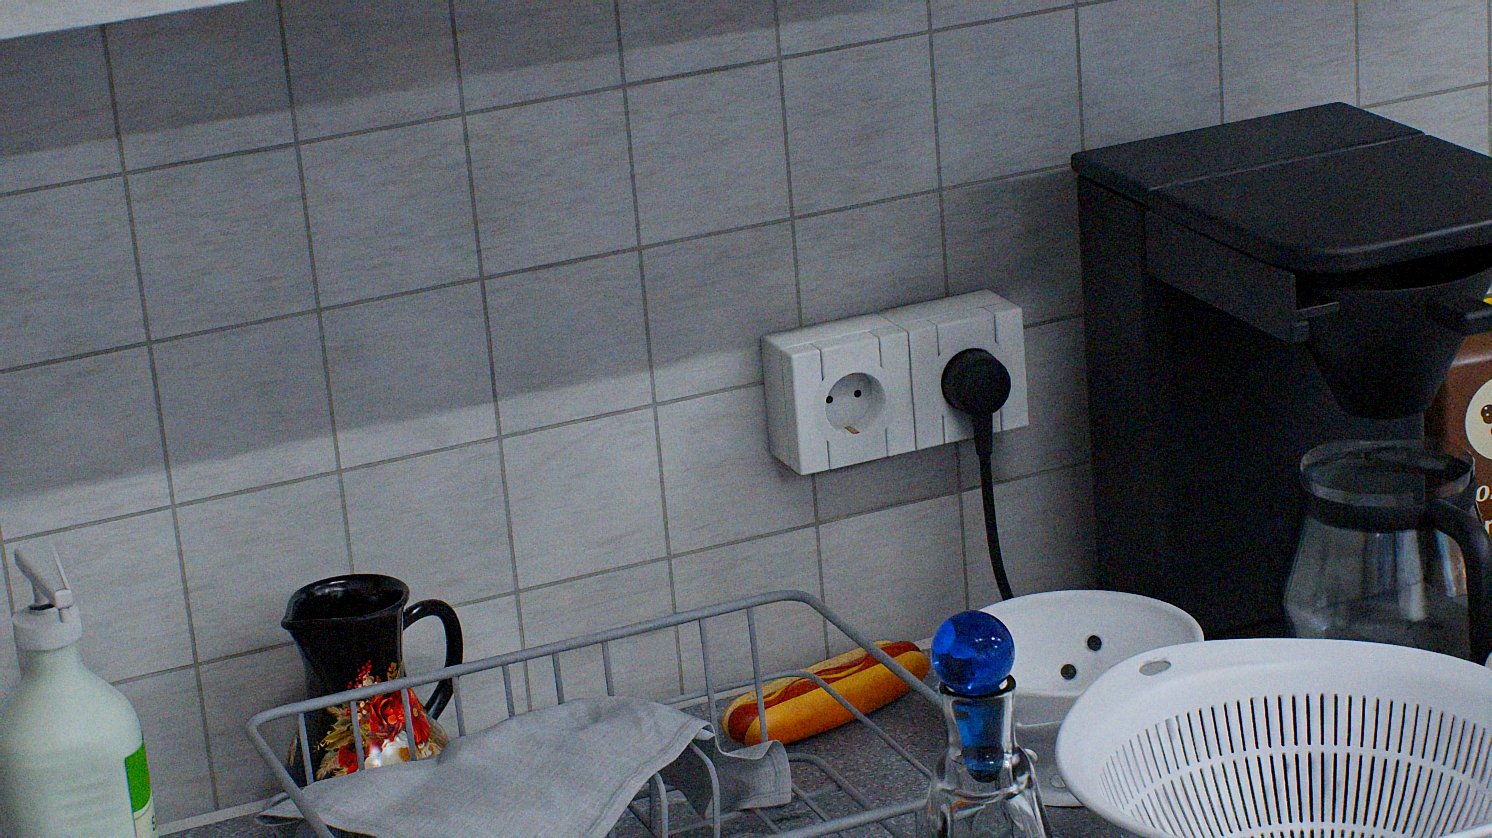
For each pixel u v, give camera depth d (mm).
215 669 2043
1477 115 2280
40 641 1848
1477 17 2258
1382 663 1867
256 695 2058
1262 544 2097
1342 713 1876
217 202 1964
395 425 2044
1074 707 1827
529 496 2091
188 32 1930
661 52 2043
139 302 1963
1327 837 1870
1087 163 2058
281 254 1987
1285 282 1864
